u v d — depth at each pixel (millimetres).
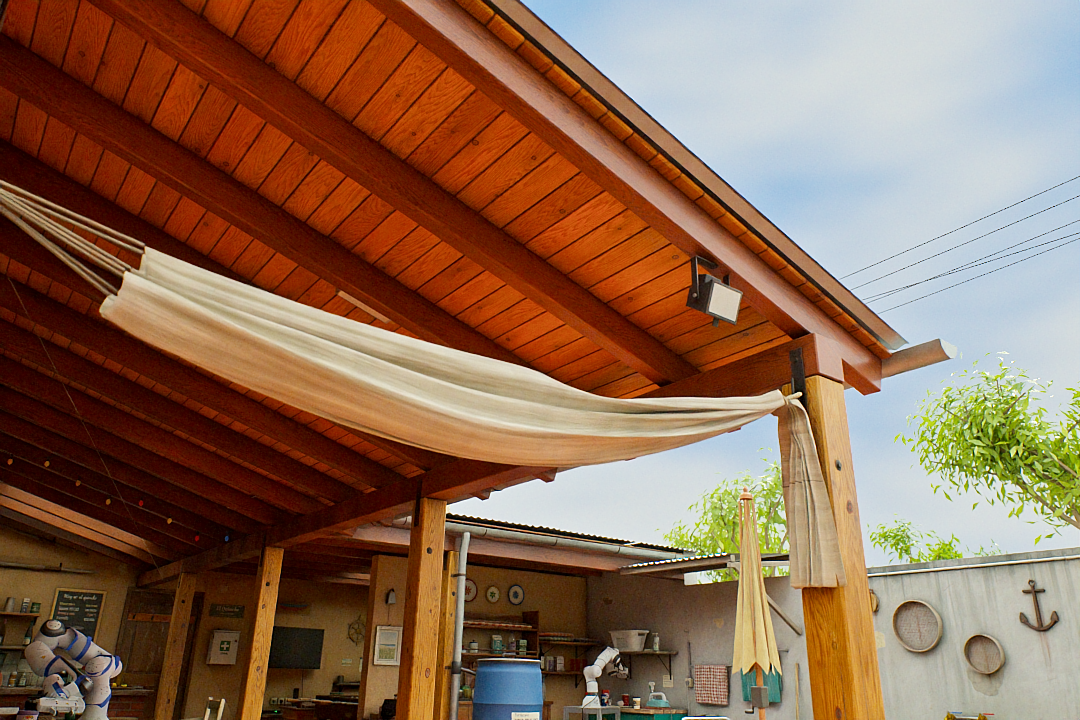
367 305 3274
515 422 1954
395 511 5006
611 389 3651
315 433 4976
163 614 10353
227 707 10464
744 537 5314
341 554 8452
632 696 8806
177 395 5041
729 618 8011
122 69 2652
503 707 6211
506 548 7334
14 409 5704
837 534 2419
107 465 6550
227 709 10457
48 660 3972
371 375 1791
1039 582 5856
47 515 8954
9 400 5701
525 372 2038
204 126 2795
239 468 5912
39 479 7340
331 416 1751
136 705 8145
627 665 8979
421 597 4371
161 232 3431
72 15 2500
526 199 2710
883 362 2976
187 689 10230
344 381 1697
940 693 6224
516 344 3521
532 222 2803
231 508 6482
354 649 11708
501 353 3549
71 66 2700
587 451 2060
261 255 3414
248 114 2689
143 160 2813
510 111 2212
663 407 2230
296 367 1664
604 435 2095
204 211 3238
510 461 1951
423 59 2312
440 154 2627
